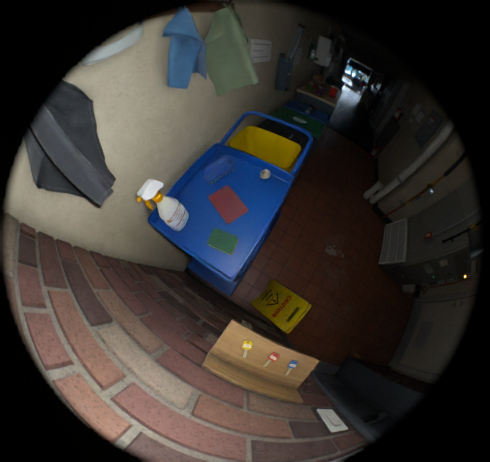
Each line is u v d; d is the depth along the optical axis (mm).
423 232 757
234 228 567
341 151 1813
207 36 126
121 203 401
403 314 1122
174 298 574
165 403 109
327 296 1281
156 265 812
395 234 1231
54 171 110
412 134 642
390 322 1123
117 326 197
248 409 169
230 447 53
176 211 478
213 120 550
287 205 1532
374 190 1363
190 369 227
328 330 1185
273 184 619
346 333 1158
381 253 1361
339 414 143
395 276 1201
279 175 615
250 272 1358
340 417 128
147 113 279
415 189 788
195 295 825
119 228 442
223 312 839
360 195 1591
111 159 277
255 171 638
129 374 121
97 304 197
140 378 127
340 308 1241
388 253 1251
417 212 930
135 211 483
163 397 119
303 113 972
